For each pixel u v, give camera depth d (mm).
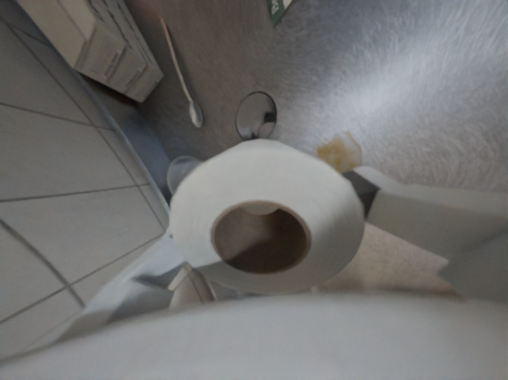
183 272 397
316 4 251
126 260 304
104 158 330
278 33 271
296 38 265
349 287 371
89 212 284
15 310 222
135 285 51
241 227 81
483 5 219
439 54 231
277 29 271
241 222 85
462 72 231
